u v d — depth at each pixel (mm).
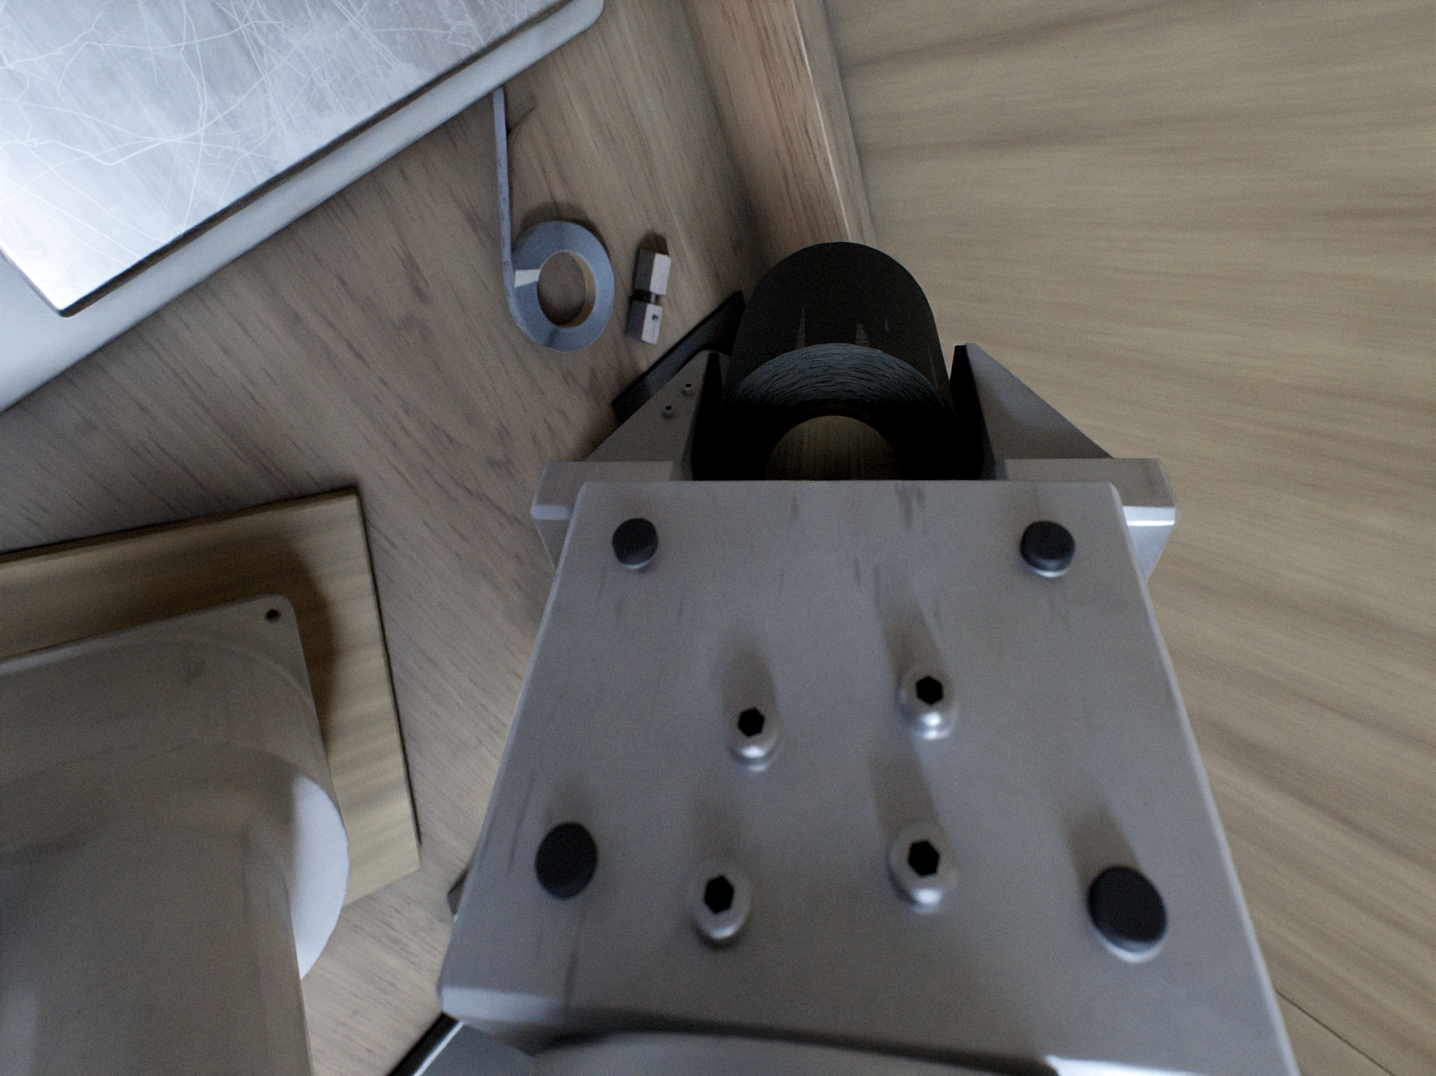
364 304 298
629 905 65
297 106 209
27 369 200
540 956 63
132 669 251
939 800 67
